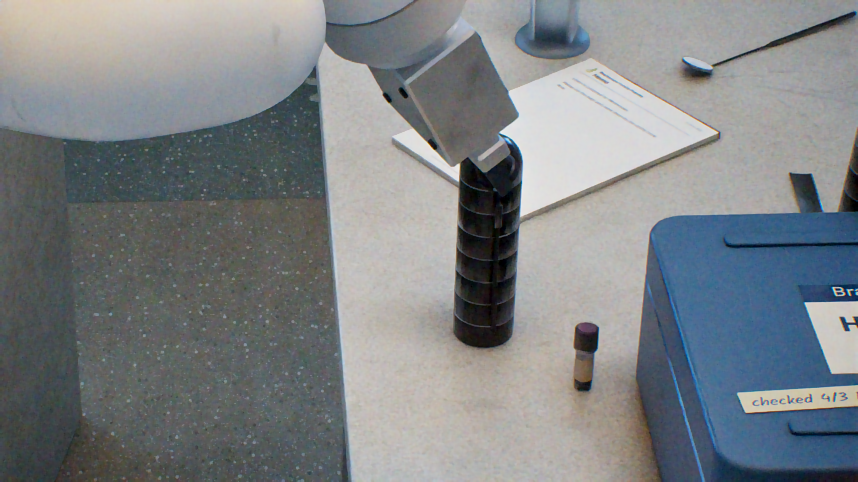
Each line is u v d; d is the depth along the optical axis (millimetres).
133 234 3139
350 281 1631
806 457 1268
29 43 899
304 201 3207
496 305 1530
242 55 933
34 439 2578
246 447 2749
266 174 3267
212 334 2943
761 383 1324
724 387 1321
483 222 1506
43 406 2604
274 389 2845
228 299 3008
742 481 1266
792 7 1973
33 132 934
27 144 2429
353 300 1611
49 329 2597
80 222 3165
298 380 2860
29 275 2488
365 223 1694
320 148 3326
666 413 1415
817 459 1266
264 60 941
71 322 2697
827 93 1850
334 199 1722
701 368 1336
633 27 1945
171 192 3229
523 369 1543
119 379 2864
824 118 1817
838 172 1749
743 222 1466
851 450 1273
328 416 2799
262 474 2707
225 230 3146
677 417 1380
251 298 3010
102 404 2821
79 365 2889
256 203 3203
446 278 1634
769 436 1283
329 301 3003
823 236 1447
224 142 3342
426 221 1696
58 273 2613
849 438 1282
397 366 1546
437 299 1612
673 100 1842
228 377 2866
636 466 1457
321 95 1854
